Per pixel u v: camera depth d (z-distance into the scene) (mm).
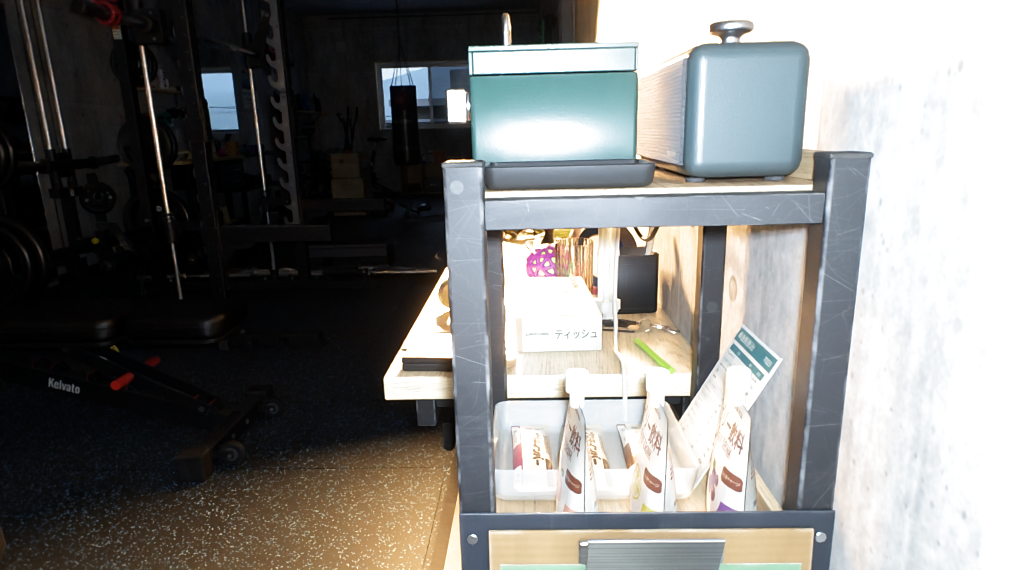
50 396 2601
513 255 1525
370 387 2608
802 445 441
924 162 360
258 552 1596
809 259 425
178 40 2786
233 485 1904
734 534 450
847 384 452
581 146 491
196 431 2259
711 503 520
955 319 336
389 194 9884
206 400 2182
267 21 3811
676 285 971
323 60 9938
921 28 360
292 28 9359
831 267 408
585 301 923
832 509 451
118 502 1831
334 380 2691
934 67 349
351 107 10099
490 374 441
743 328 663
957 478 337
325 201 4103
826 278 410
